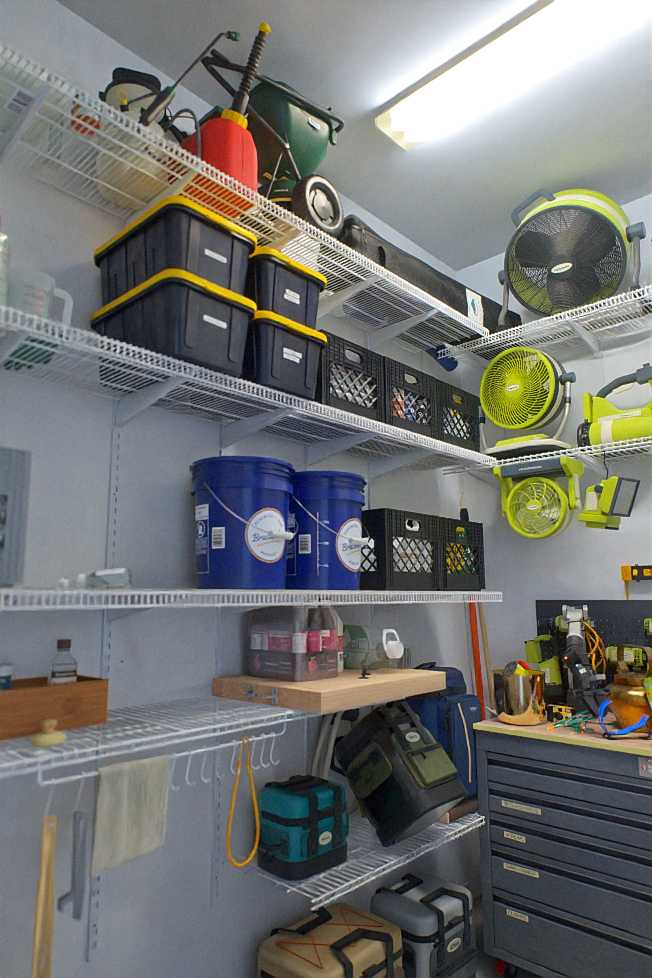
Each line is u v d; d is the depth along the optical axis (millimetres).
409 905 2252
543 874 2218
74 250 1861
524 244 2794
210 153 1808
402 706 2266
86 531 1794
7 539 1274
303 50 2082
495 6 1929
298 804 1859
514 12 1949
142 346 1628
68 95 1448
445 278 2699
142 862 1807
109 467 1866
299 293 1902
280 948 1908
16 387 1696
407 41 2050
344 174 2694
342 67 2149
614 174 2700
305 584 1981
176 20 1972
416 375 2471
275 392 1823
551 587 2946
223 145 1812
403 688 1955
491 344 2945
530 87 2237
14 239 1735
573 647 2350
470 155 2581
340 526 2010
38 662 1660
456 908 2268
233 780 2064
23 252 1750
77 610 1750
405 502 2921
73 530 1767
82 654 1747
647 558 2678
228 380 1695
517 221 2766
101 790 1362
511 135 2470
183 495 2043
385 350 2937
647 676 2276
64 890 1645
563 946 2147
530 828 2265
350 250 2154
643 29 2009
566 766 2204
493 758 2388
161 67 2147
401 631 2794
